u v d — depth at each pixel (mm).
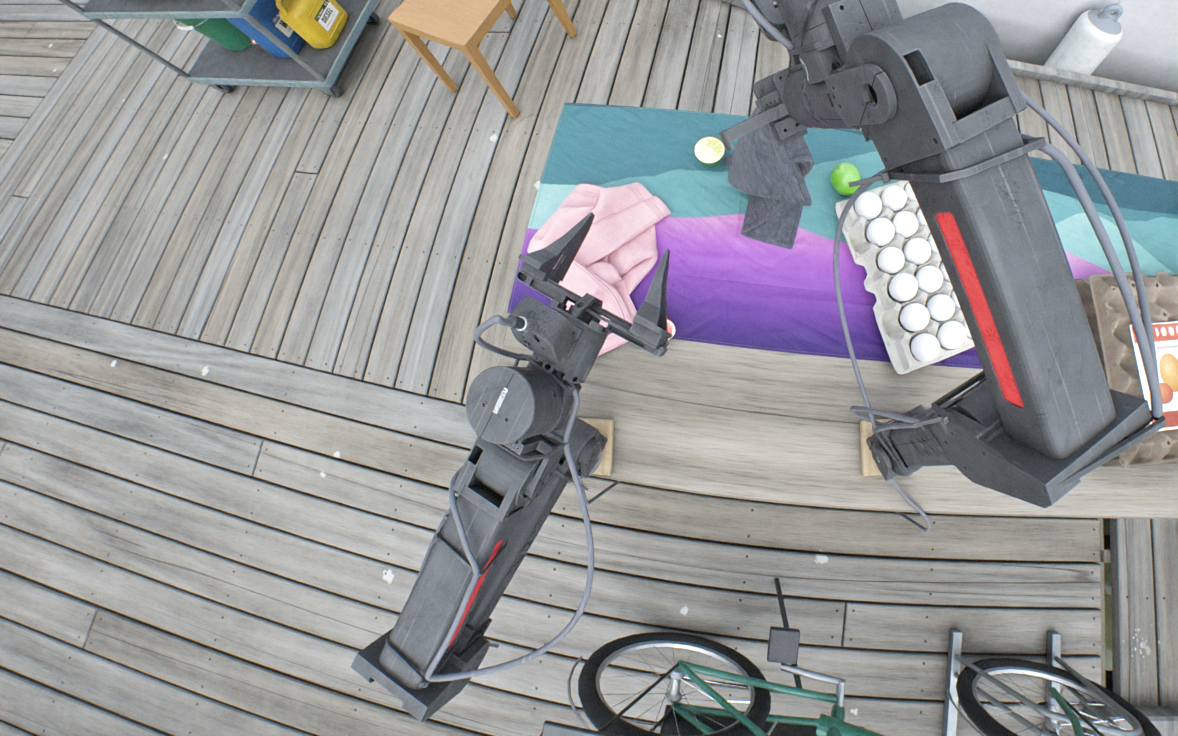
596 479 1406
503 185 1744
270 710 1138
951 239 239
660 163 799
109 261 1650
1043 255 218
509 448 378
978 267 224
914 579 1292
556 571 1307
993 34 209
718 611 1272
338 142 1828
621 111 835
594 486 1398
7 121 1933
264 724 1124
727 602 1281
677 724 939
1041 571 1283
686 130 820
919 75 211
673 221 765
